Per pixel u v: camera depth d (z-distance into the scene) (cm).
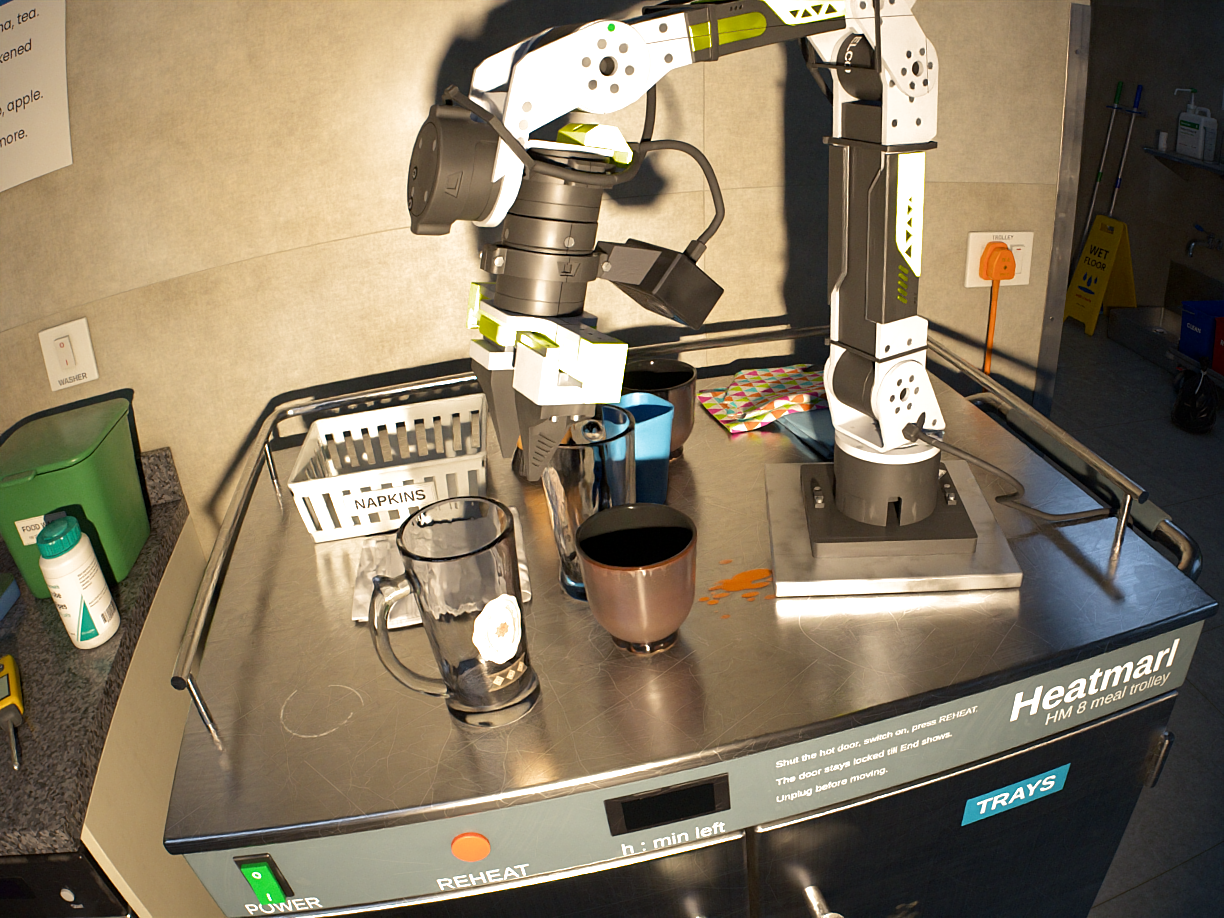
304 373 99.1
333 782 51.4
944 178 120.3
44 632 70.1
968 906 83.0
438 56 87.1
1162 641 72.3
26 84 61.8
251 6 73.5
